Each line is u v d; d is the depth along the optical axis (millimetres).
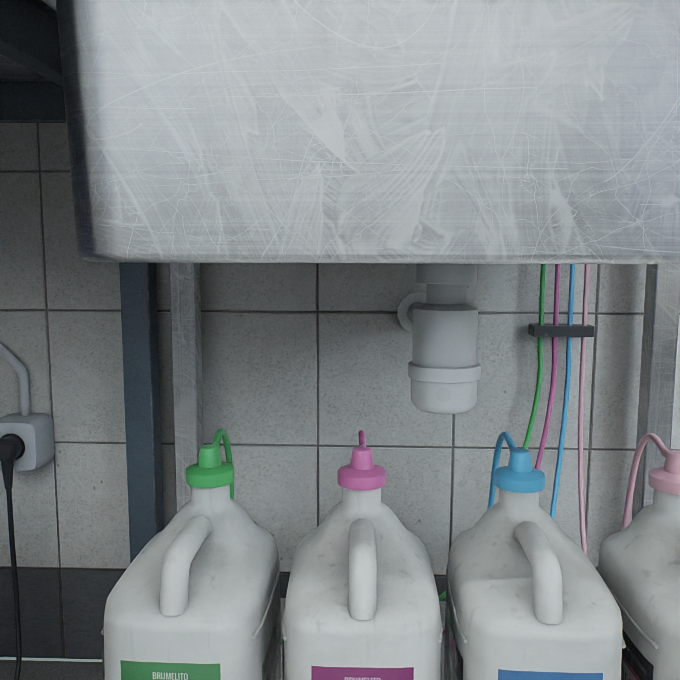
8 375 1054
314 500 1062
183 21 405
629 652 615
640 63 400
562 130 407
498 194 414
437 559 1067
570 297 978
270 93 410
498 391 1030
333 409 1043
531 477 665
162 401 1051
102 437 1061
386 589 592
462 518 1057
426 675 568
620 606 636
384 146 412
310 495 1061
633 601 612
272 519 1068
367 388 1037
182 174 419
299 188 418
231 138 414
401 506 1058
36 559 1091
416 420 1040
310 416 1046
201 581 603
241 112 412
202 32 406
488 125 408
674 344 940
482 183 413
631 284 1004
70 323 1041
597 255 418
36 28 646
